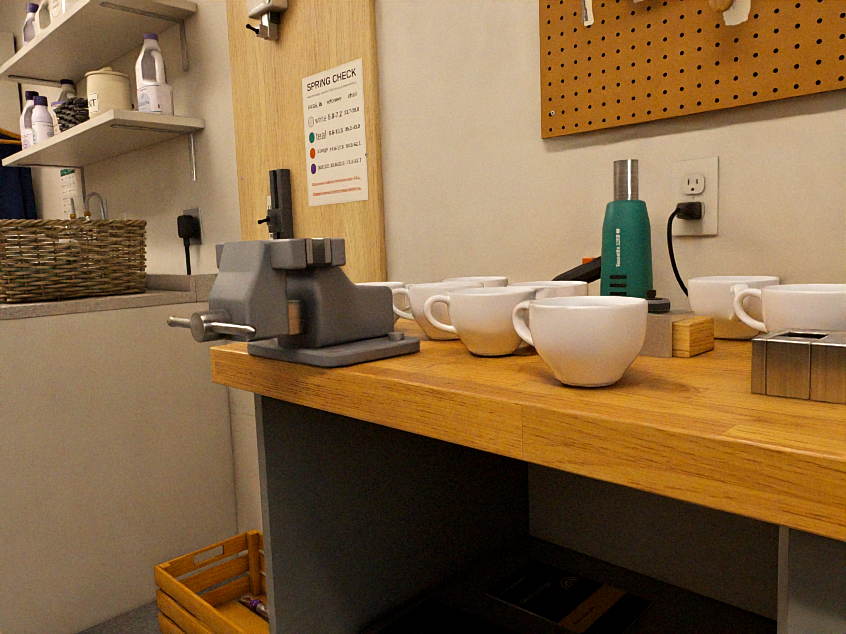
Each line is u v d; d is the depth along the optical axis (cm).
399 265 145.9
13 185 310.6
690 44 94.8
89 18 199.0
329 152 156.0
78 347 175.2
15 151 311.0
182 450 197.1
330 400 63.9
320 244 63.1
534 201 119.0
